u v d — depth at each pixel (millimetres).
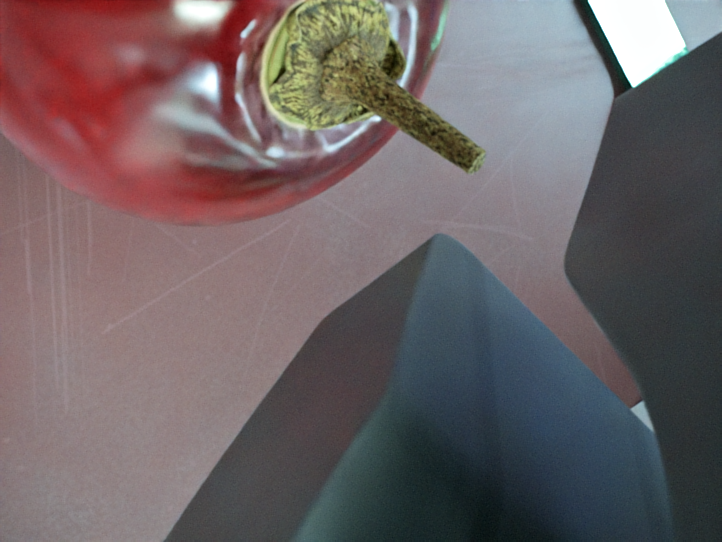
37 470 211
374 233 221
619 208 85
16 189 194
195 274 211
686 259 73
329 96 139
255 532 86
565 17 222
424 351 96
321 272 220
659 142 90
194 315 213
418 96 155
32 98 141
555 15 221
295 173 147
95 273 204
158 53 135
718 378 62
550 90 226
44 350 205
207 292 213
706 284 69
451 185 224
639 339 69
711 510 56
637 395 258
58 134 143
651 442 122
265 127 142
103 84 137
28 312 201
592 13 222
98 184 149
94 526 219
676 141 88
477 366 102
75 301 204
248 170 144
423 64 151
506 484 95
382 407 88
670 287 71
